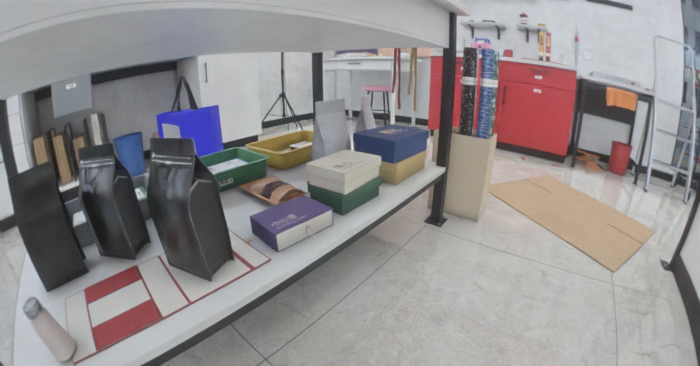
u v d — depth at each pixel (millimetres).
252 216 618
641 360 398
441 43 867
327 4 457
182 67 2013
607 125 1993
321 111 892
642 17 1399
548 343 561
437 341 625
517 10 2199
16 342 172
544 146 2030
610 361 443
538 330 608
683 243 623
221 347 579
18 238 763
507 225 1141
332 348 612
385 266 918
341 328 674
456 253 974
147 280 439
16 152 803
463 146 1121
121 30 277
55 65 301
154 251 534
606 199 1350
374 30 614
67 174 1223
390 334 654
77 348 245
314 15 442
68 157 1292
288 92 3271
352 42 882
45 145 1046
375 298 779
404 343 626
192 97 1667
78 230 479
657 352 391
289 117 3378
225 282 468
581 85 2024
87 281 395
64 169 1192
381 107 3539
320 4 445
